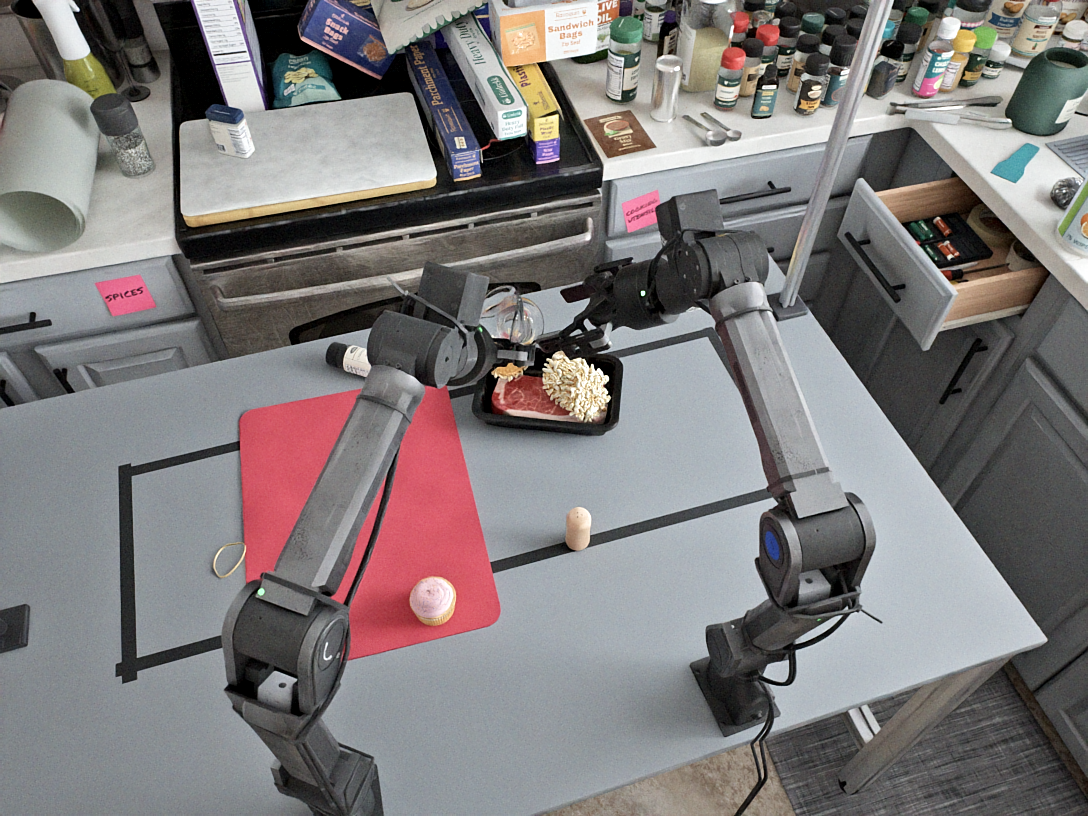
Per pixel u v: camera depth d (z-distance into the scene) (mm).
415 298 815
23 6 1615
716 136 1608
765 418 767
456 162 1499
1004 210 1508
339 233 1533
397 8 1630
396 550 1209
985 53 1686
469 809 1001
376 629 1135
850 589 790
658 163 1596
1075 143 1596
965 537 1228
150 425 1350
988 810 1732
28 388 1625
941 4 1855
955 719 1844
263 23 1749
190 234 1436
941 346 1778
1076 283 1390
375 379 761
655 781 1765
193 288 1569
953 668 1108
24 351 1577
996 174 1542
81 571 1191
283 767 864
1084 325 1411
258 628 683
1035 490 1603
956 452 1837
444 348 779
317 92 1655
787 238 1874
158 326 1601
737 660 934
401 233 1539
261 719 709
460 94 1704
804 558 732
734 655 934
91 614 1152
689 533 1230
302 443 1325
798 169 1725
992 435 1683
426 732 1055
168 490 1274
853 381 1410
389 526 1233
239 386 1400
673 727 1059
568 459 1311
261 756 1037
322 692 711
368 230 1532
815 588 790
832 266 2024
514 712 1070
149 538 1224
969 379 1714
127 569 1193
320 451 1316
